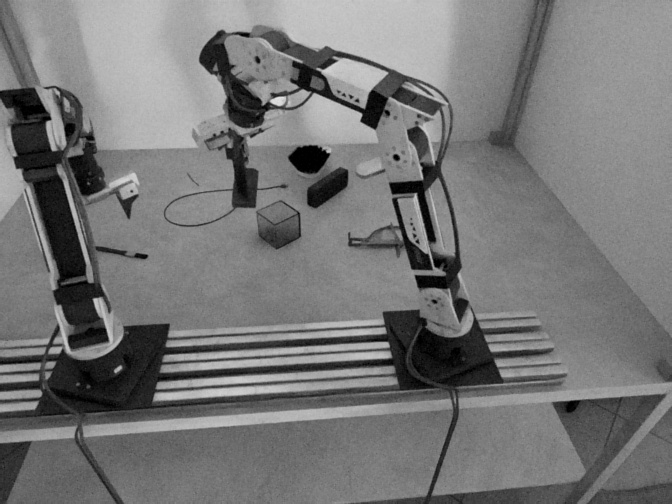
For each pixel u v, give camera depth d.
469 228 1.261
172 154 1.538
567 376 0.903
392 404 0.853
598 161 1.188
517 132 1.605
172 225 1.244
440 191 1.399
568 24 1.287
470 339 0.888
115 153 1.536
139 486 1.230
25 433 0.804
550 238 1.234
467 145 1.629
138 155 1.529
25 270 1.100
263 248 1.179
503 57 1.477
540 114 1.452
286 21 1.351
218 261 1.138
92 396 0.781
